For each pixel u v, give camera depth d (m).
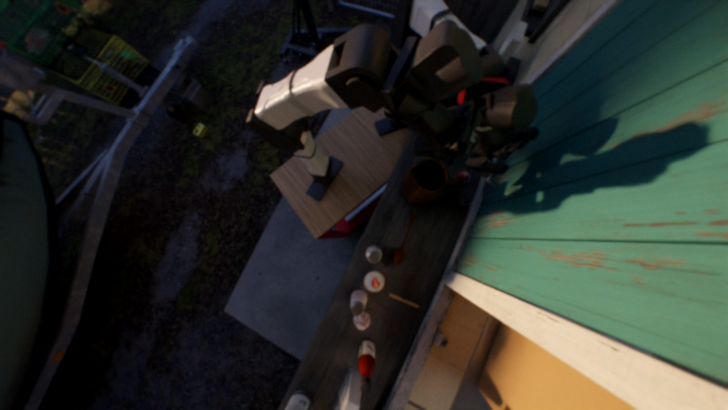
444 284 0.587
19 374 0.934
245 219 1.656
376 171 0.766
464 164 0.682
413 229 0.653
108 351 1.518
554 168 0.363
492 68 0.301
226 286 1.561
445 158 0.364
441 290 0.586
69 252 1.721
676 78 0.208
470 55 0.177
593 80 0.347
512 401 0.431
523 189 0.432
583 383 0.322
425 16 0.345
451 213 0.654
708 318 0.126
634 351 0.153
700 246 0.145
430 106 0.253
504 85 0.318
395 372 0.576
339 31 1.791
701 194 0.156
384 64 0.198
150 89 1.526
